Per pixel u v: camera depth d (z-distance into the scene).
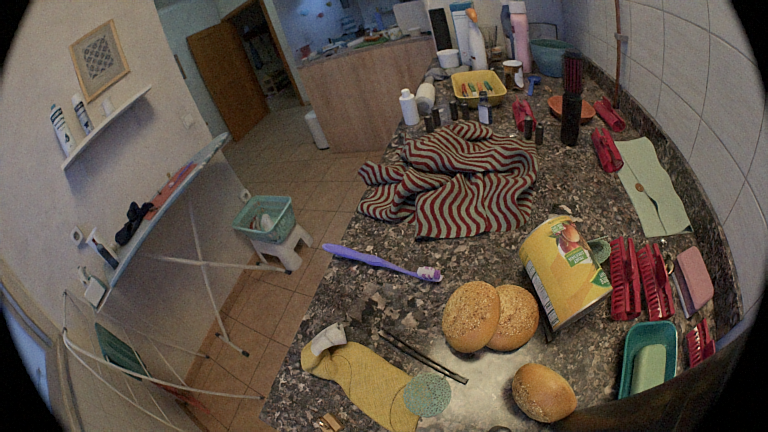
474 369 0.215
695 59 0.122
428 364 0.226
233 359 1.129
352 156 2.408
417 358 0.235
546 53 0.613
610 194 0.308
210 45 3.101
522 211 0.343
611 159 0.350
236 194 1.553
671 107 0.237
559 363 0.182
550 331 0.205
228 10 3.128
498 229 0.340
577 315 0.179
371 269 0.354
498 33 0.913
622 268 0.199
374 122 2.158
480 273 0.302
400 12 1.596
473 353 0.230
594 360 0.163
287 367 0.263
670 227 0.208
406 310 0.294
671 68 0.204
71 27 0.307
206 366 1.095
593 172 0.353
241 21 4.734
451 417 0.181
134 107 0.842
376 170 0.472
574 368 0.169
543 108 0.544
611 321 0.184
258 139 3.602
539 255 0.225
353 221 0.435
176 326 1.022
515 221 0.331
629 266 0.181
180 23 2.567
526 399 0.134
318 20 4.004
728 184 0.091
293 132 3.331
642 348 0.127
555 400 0.114
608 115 0.414
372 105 2.052
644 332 0.142
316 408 0.216
